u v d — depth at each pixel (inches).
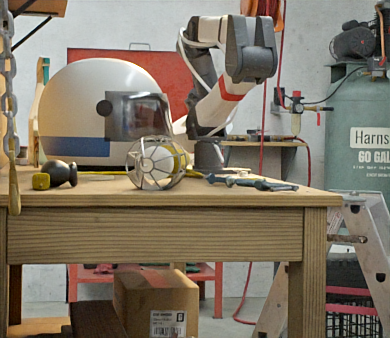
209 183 59.34
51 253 51.76
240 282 203.06
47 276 195.02
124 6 195.35
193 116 75.95
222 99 71.25
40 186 53.03
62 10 97.48
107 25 194.86
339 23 204.47
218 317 179.73
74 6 193.39
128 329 91.15
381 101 181.04
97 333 61.80
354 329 173.05
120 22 195.35
